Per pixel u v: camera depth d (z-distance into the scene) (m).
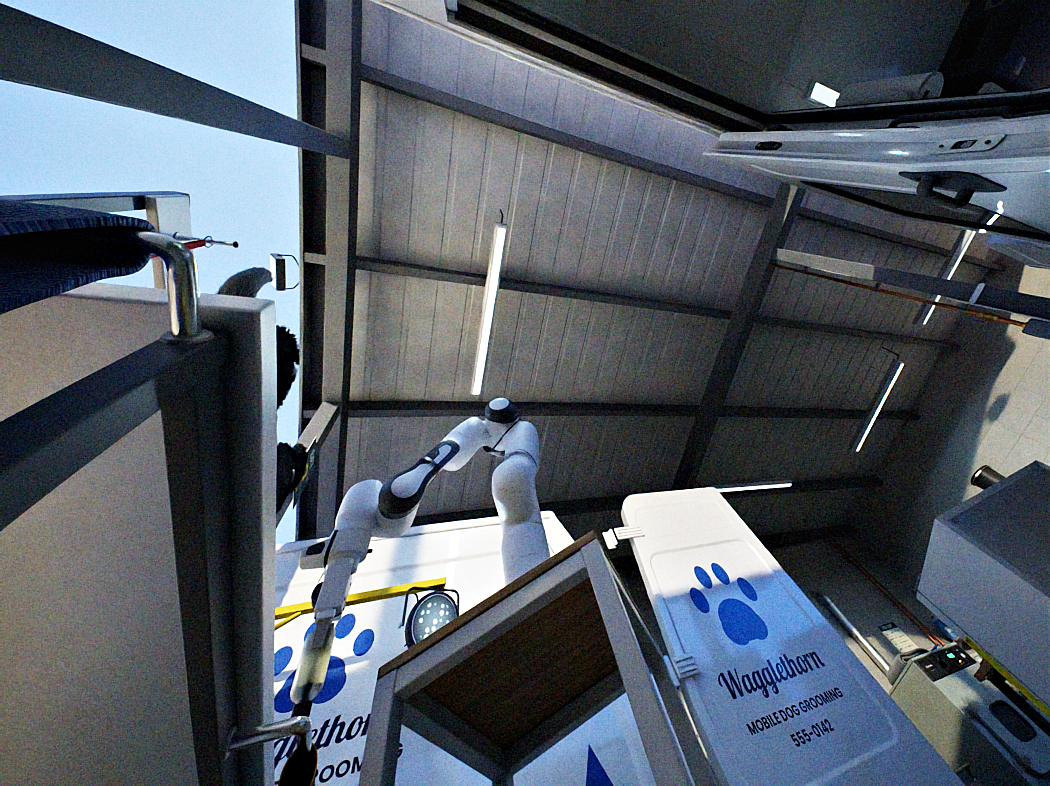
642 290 2.994
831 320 3.883
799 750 1.340
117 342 0.299
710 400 3.368
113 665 0.387
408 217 2.250
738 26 1.488
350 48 1.690
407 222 2.257
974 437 4.428
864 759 1.349
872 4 1.649
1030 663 1.065
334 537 0.826
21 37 0.469
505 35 1.179
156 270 0.778
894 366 4.134
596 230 2.677
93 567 0.349
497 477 0.907
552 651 0.662
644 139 2.566
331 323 2.043
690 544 2.059
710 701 1.415
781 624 1.758
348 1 1.638
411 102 2.066
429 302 2.462
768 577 1.985
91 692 0.389
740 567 2.003
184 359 0.270
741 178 2.932
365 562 1.646
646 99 1.411
